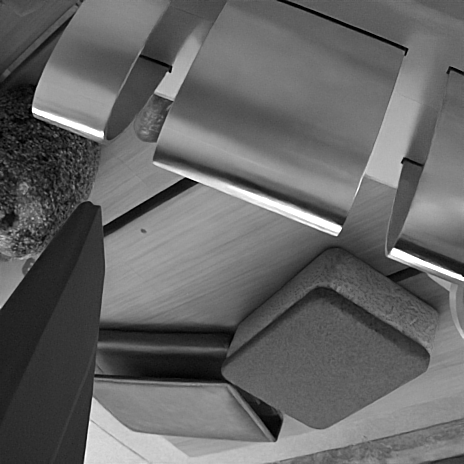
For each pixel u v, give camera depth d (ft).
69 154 1.151
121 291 1.505
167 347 1.526
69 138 1.157
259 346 1.318
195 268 1.398
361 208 1.199
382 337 1.220
